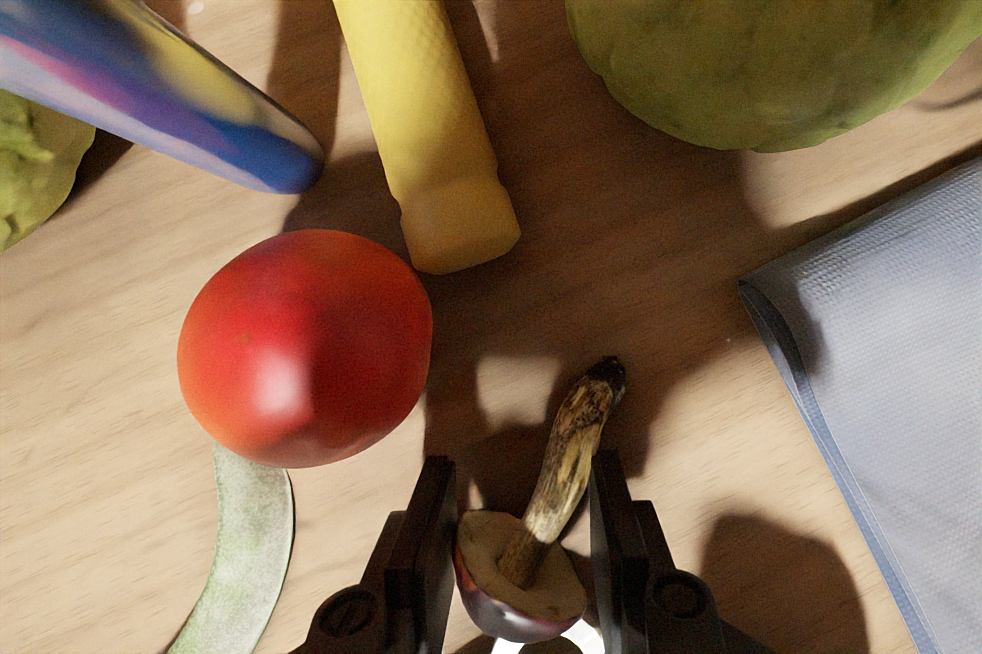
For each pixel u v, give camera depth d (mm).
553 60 168
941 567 130
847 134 161
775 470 142
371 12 135
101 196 161
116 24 84
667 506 141
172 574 139
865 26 90
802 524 139
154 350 151
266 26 172
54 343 152
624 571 95
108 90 87
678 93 107
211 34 172
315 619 85
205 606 131
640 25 103
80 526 142
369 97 137
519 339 150
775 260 146
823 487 141
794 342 135
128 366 151
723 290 152
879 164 159
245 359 100
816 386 135
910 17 90
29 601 139
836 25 90
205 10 174
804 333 132
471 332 151
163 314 153
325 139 164
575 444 128
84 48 80
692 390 147
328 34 171
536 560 119
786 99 99
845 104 100
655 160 160
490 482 143
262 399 100
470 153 133
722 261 154
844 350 134
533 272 154
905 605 134
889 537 132
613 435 145
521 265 155
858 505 136
